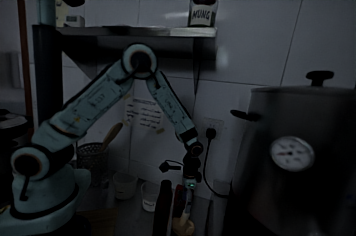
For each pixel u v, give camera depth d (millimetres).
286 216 239
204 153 605
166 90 301
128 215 498
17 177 269
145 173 706
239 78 524
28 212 264
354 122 189
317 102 206
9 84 1524
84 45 548
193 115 594
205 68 552
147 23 589
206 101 571
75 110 258
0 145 499
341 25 426
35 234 276
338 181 203
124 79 254
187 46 410
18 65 1477
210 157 600
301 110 219
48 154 264
